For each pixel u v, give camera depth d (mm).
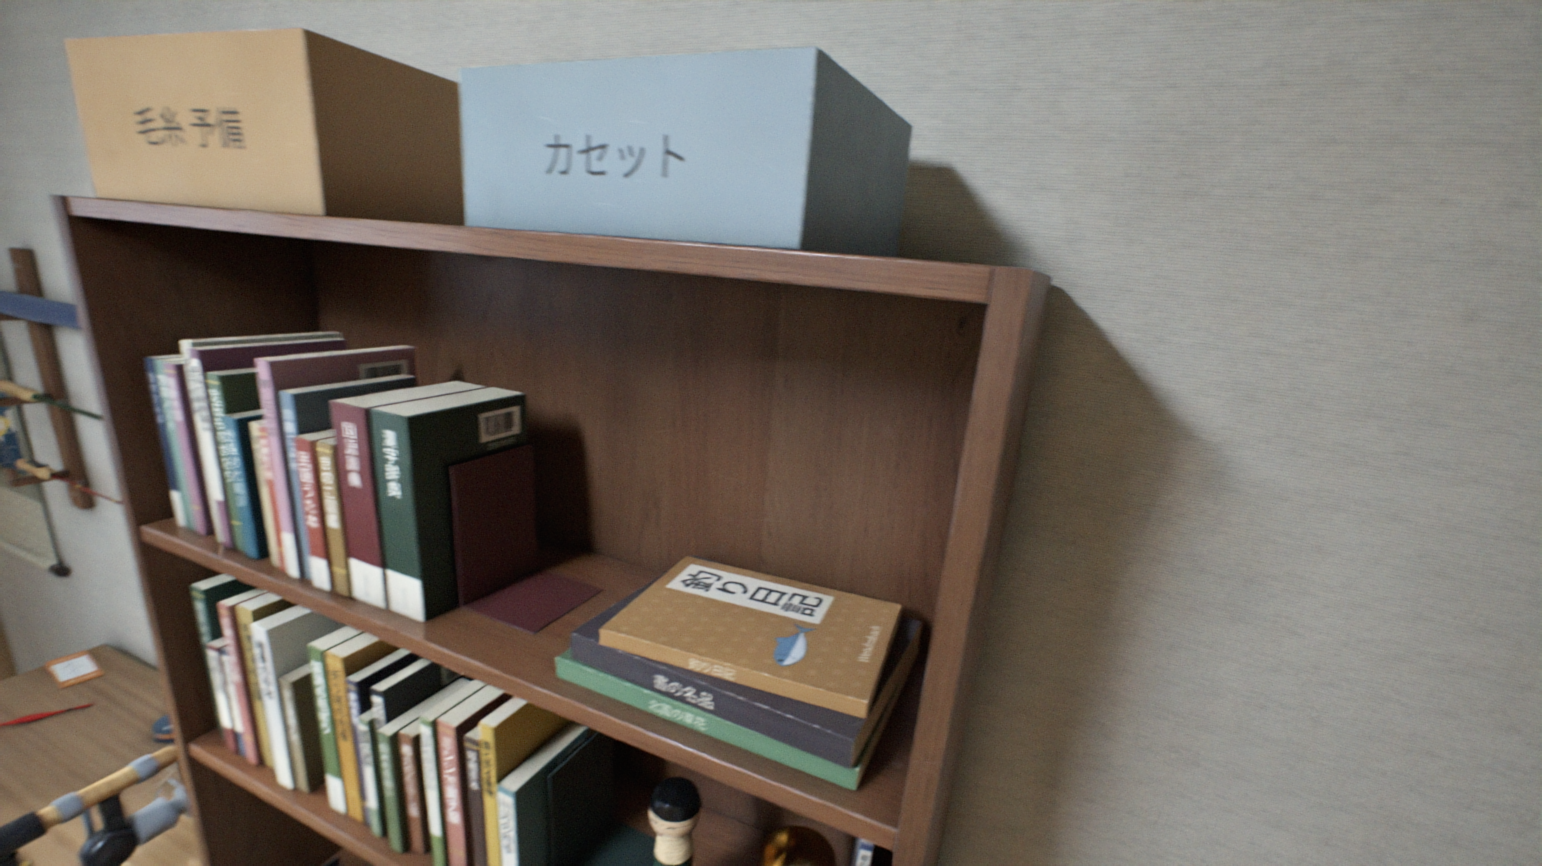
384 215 599
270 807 977
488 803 650
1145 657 601
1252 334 511
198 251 772
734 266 389
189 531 765
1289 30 461
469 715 666
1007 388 340
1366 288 477
